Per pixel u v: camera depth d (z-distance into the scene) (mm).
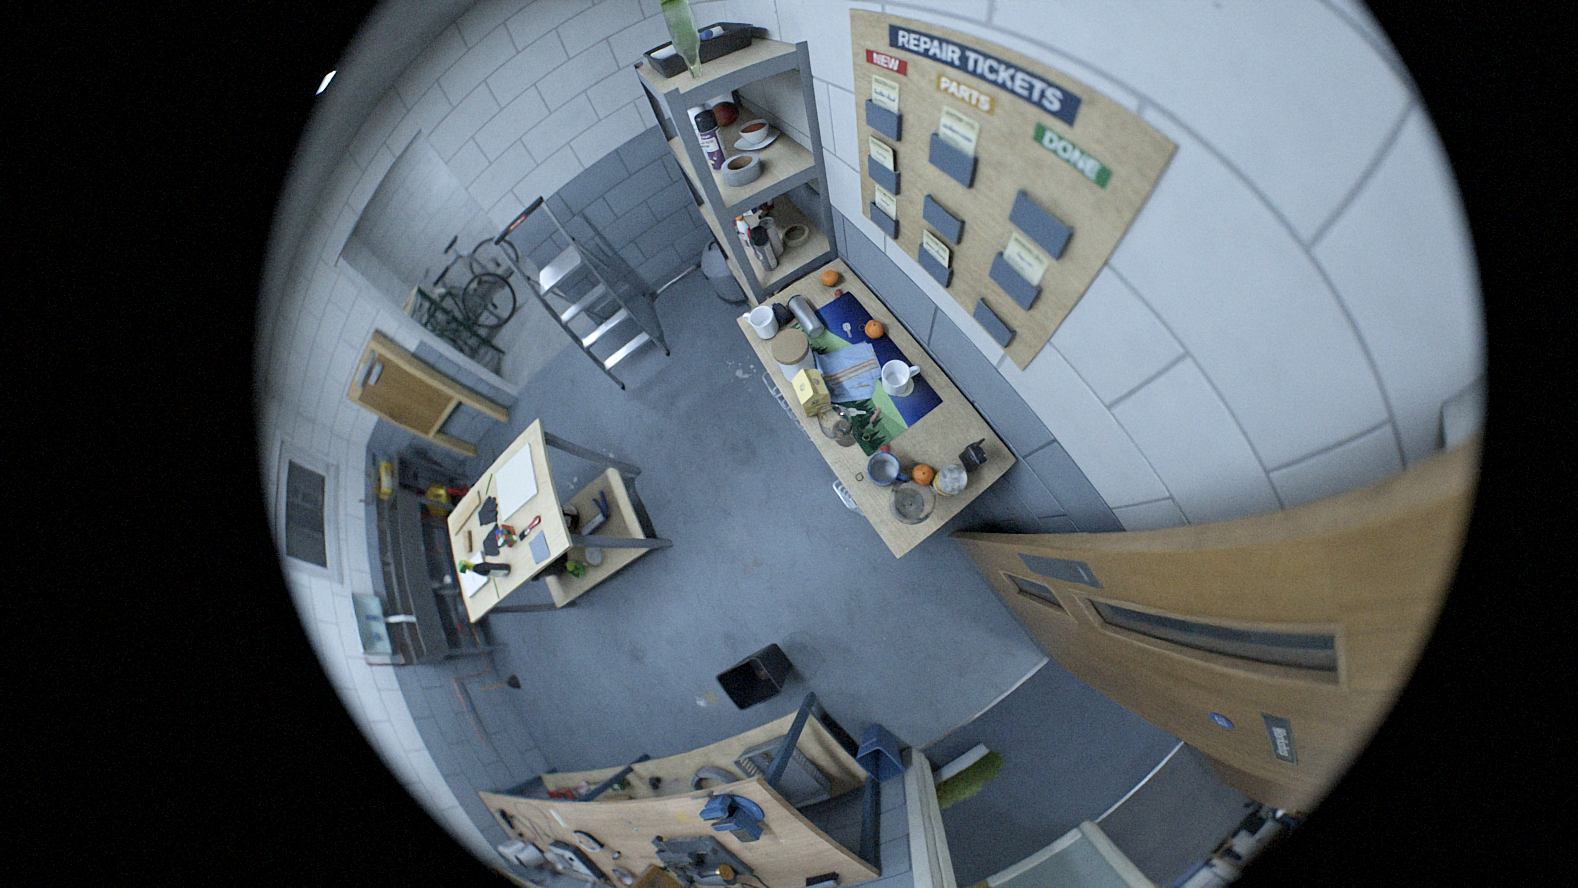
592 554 1416
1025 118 358
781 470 1864
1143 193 288
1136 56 188
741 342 2190
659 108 954
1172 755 826
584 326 2331
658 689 1311
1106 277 417
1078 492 778
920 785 868
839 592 1600
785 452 1904
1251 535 177
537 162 1162
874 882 320
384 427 913
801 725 1034
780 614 1552
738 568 1650
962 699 1321
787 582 1623
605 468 1868
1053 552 601
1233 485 335
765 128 942
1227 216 213
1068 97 286
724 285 2077
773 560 1670
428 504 1262
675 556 1666
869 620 1536
